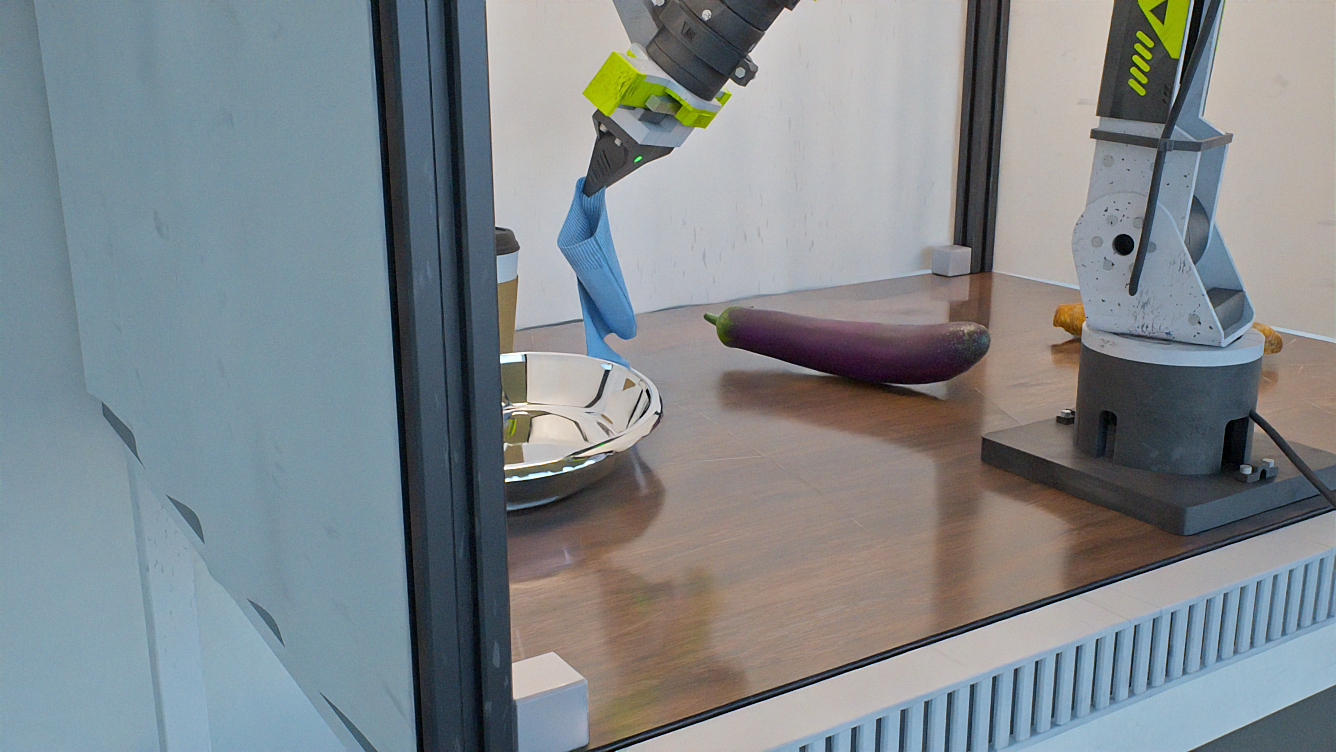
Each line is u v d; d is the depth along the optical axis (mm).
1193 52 660
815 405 889
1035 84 1274
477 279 409
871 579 616
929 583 611
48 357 1060
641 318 1145
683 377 959
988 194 1322
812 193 1249
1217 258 742
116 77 671
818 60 1217
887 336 915
